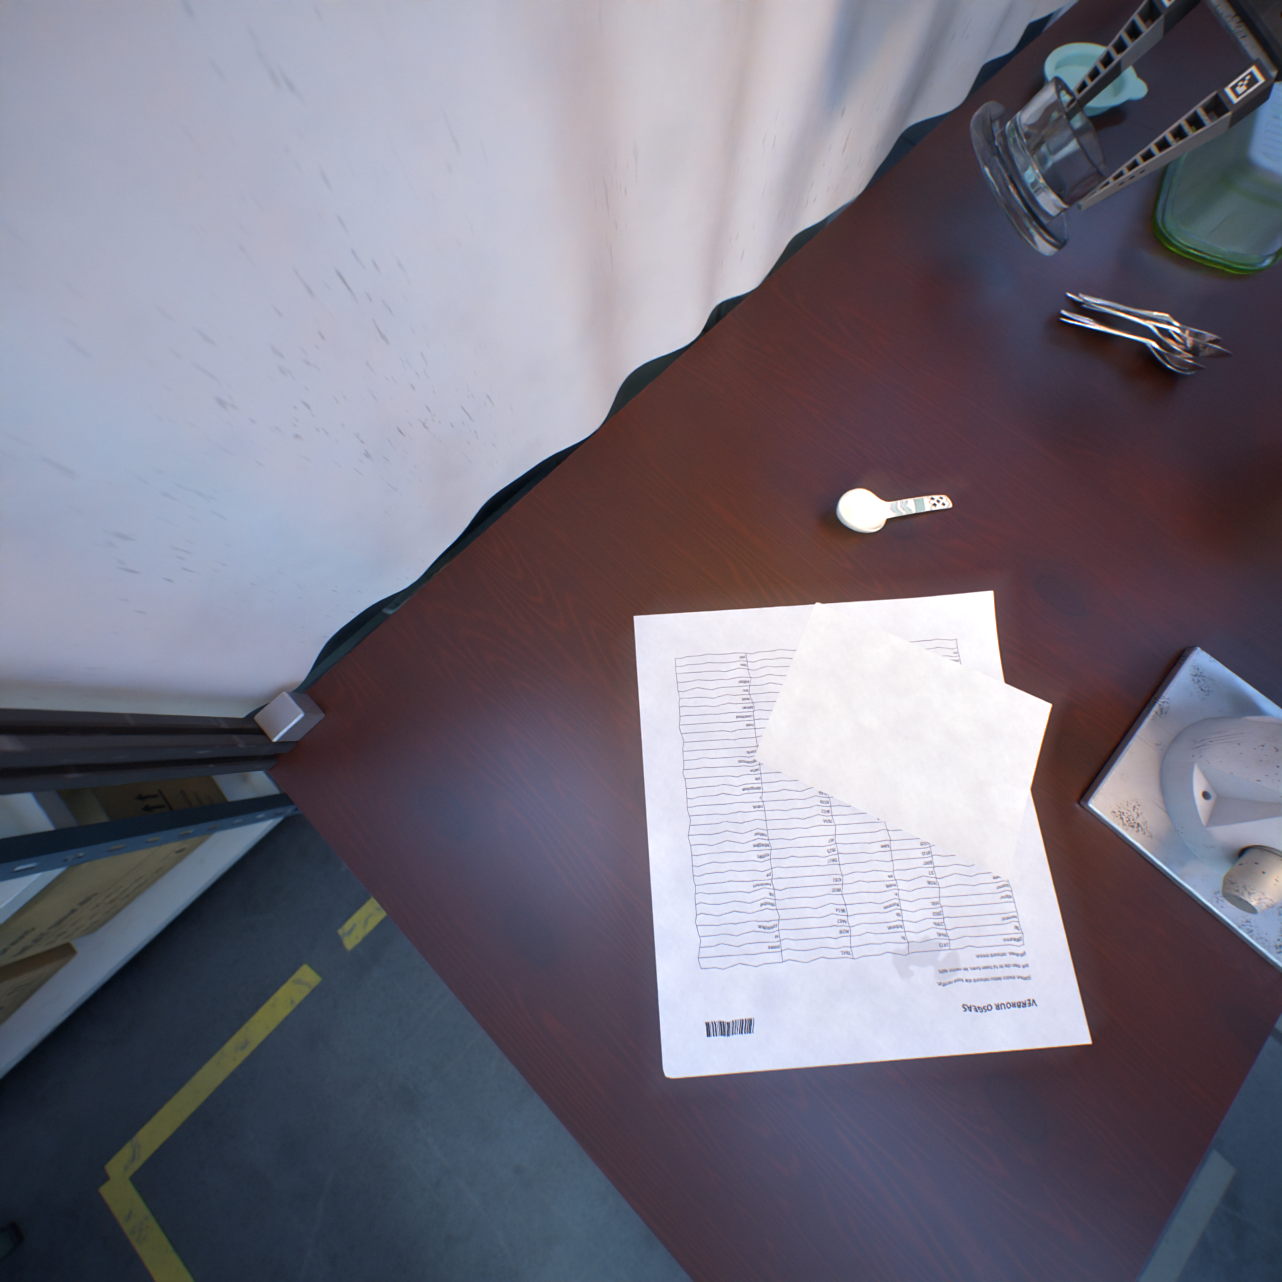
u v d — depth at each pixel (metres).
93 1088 0.949
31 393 0.167
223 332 0.197
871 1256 0.308
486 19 0.182
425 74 0.186
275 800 0.935
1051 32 0.580
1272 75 0.360
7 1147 0.926
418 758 0.379
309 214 0.197
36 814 0.600
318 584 0.344
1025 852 0.364
